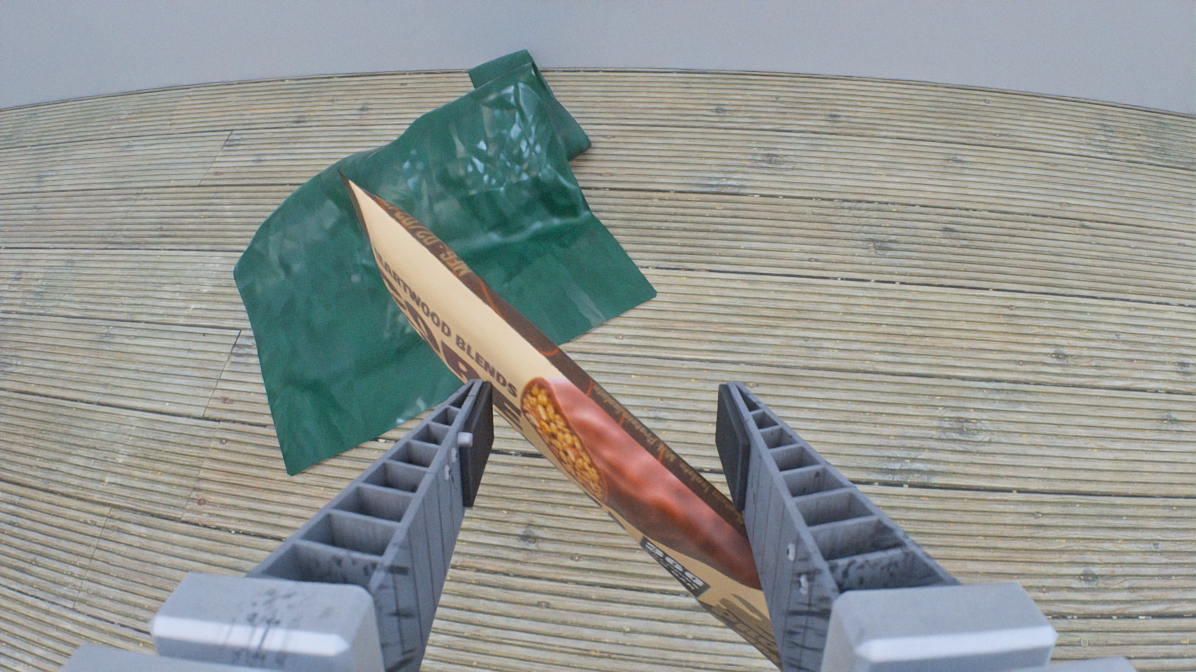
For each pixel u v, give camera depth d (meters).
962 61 0.590
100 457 0.477
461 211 0.528
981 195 0.537
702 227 0.541
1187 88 0.555
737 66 0.636
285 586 0.084
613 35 0.627
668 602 0.395
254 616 0.079
